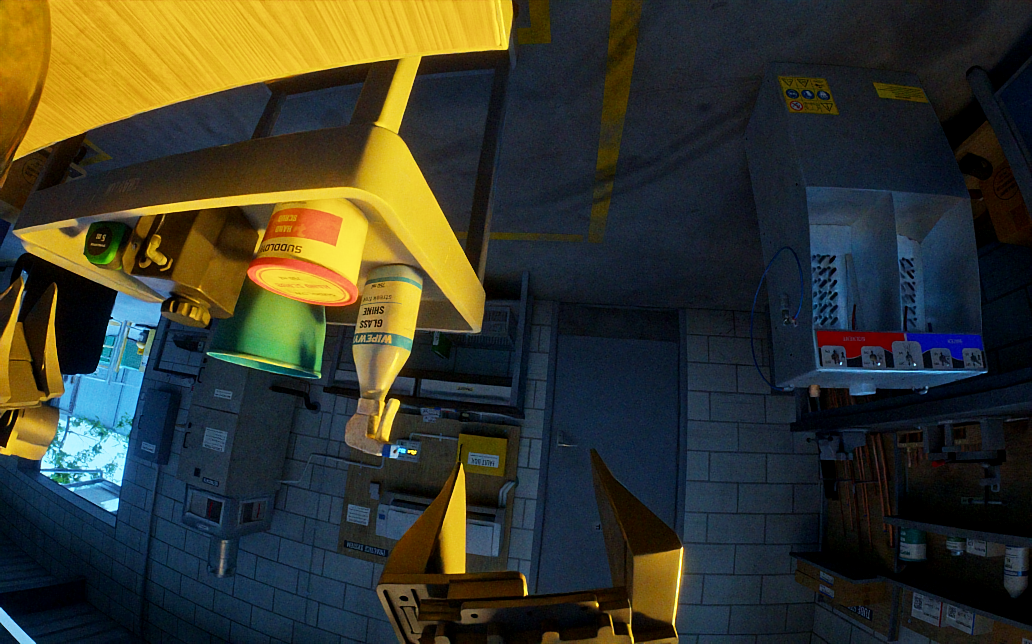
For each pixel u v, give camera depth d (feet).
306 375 2.149
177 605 8.319
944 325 2.503
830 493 6.724
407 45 0.682
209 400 7.677
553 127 4.203
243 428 7.601
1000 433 2.557
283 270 1.211
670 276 7.511
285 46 0.682
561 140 4.388
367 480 8.611
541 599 0.420
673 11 2.713
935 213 2.504
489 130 2.547
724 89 3.346
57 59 0.628
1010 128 1.993
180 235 1.231
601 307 9.342
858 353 2.341
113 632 7.776
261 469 8.117
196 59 0.696
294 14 0.612
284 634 7.855
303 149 1.025
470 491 8.249
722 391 8.309
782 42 2.733
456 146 4.671
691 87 3.405
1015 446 3.068
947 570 3.672
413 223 1.184
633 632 0.501
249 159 1.058
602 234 6.321
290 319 1.786
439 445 8.645
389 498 7.921
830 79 2.745
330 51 0.697
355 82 3.053
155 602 8.399
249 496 7.772
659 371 8.698
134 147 4.791
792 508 7.307
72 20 0.542
